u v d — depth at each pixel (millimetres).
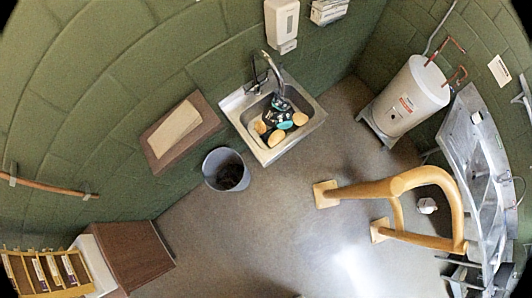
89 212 719
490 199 654
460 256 1133
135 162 777
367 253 1396
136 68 436
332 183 1581
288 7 502
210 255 1494
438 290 1060
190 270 1452
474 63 543
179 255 1498
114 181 744
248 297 1357
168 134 637
